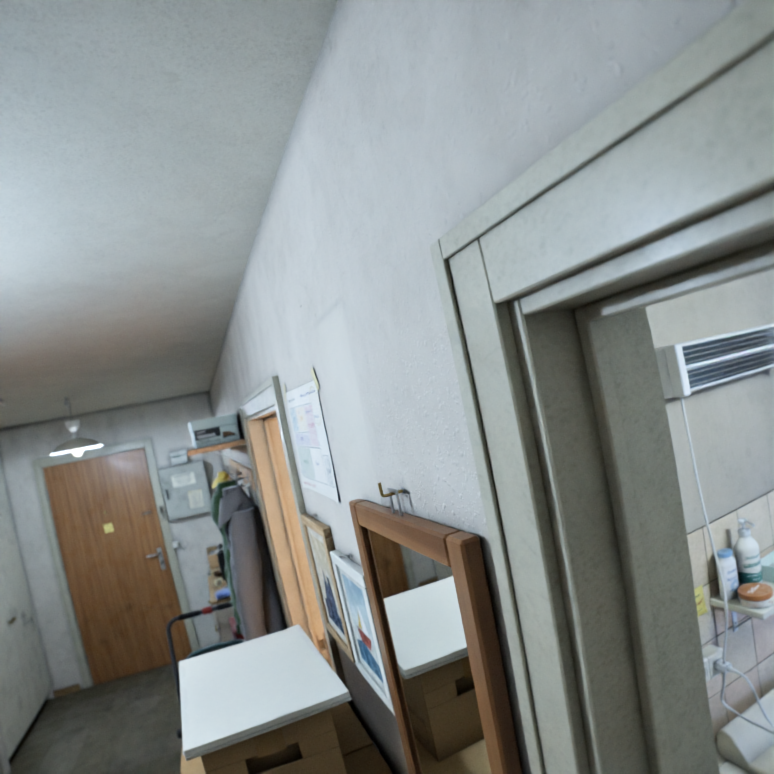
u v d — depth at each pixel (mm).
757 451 1367
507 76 302
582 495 346
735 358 1239
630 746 345
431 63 376
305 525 1172
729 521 1289
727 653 1252
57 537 4191
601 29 231
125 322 1679
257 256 1202
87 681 4136
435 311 450
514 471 360
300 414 1041
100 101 585
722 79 174
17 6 431
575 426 348
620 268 256
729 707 1160
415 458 549
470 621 442
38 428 4217
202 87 611
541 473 351
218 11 492
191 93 617
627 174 225
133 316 1630
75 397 3225
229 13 499
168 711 3571
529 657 380
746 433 1353
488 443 386
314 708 787
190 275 1360
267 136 767
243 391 1977
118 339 1900
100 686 4138
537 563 351
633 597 344
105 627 4253
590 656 338
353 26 491
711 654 1181
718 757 1162
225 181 883
